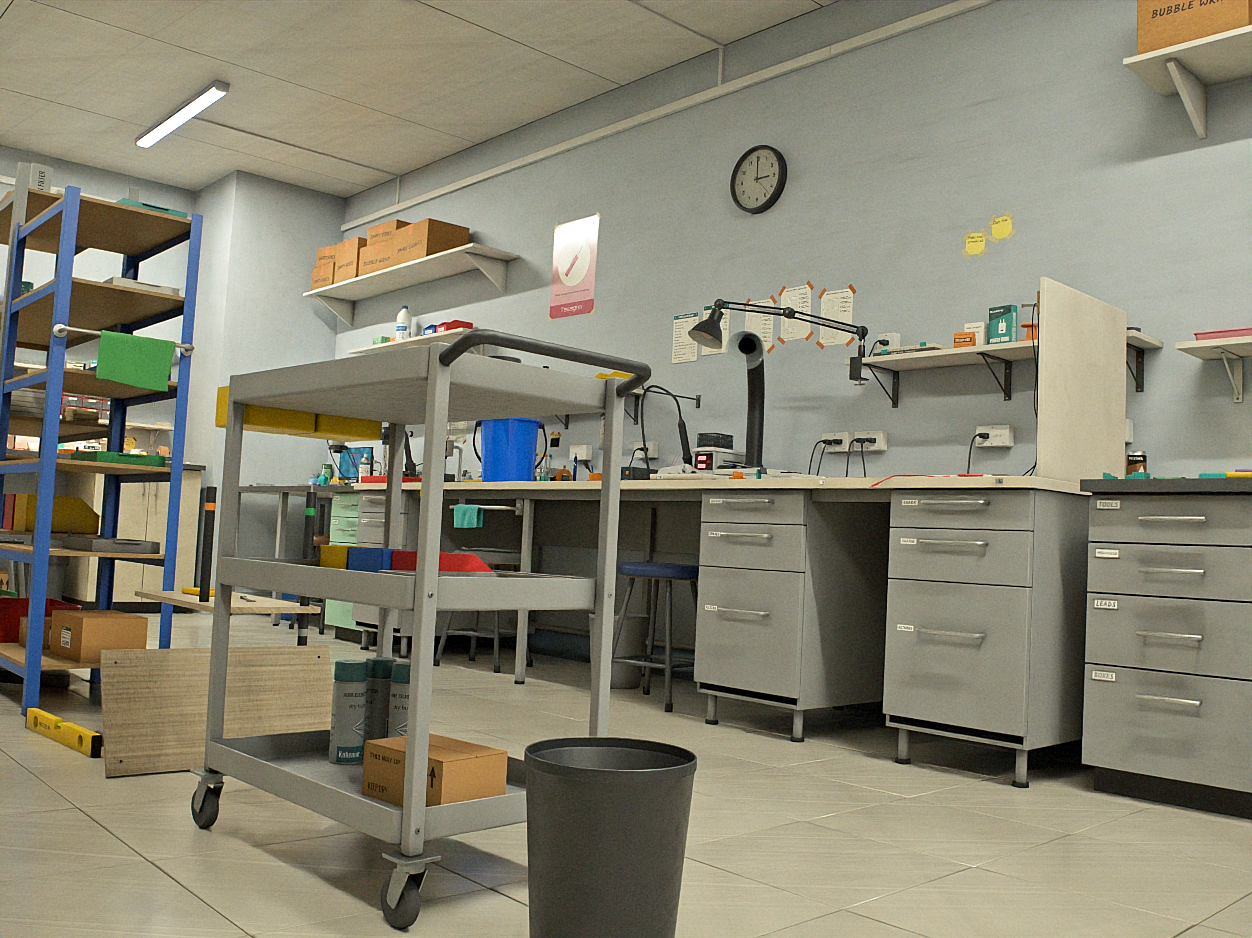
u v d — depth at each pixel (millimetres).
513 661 5026
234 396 2017
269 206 6921
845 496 3195
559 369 5453
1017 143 3707
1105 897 1847
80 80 5446
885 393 4028
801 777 2760
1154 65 3130
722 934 1604
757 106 4611
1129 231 3397
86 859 1779
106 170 6867
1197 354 3110
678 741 3187
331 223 7213
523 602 1726
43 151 6550
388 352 1665
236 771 1900
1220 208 3196
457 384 1644
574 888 1303
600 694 1811
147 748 2414
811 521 3284
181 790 2283
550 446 5455
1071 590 2874
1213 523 2521
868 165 4163
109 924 1496
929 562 2932
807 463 4268
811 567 3281
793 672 3238
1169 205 3309
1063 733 2837
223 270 6793
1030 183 3660
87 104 5769
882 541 3530
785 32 4527
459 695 3878
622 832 1298
